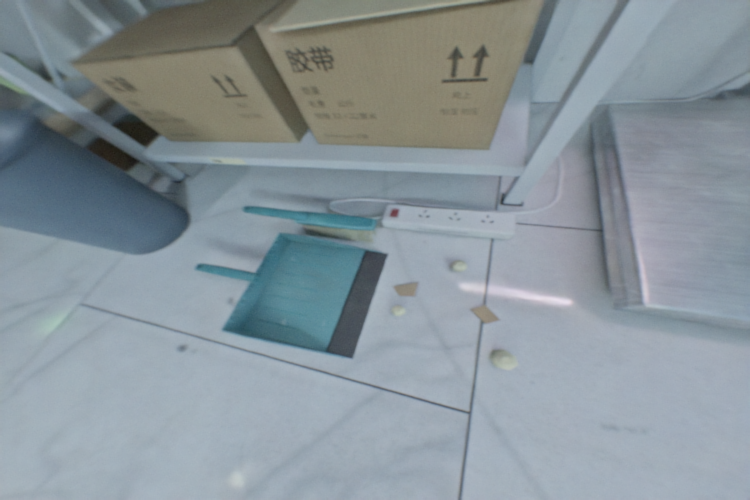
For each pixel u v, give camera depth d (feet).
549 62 1.628
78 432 1.316
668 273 0.999
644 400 1.003
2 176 1.095
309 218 1.554
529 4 0.752
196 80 1.338
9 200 1.162
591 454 0.950
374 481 1.016
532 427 1.019
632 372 1.055
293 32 0.987
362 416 1.138
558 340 1.160
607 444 0.957
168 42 1.249
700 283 0.962
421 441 1.056
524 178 1.325
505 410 1.062
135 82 1.440
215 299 1.595
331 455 1.084
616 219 1.224
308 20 0.883
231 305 1.552
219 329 1.482
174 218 1.864
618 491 0.891
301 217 1.552
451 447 1.030
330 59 1.058
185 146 1.906
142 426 1.277
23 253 2.172
